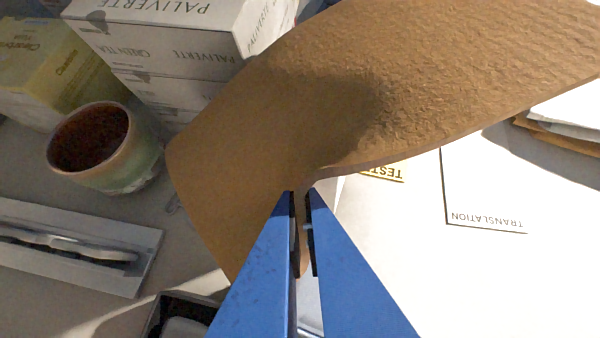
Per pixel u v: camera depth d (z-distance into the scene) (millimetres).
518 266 202
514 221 216
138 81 211
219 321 55
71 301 216
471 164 241
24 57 227
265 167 119
